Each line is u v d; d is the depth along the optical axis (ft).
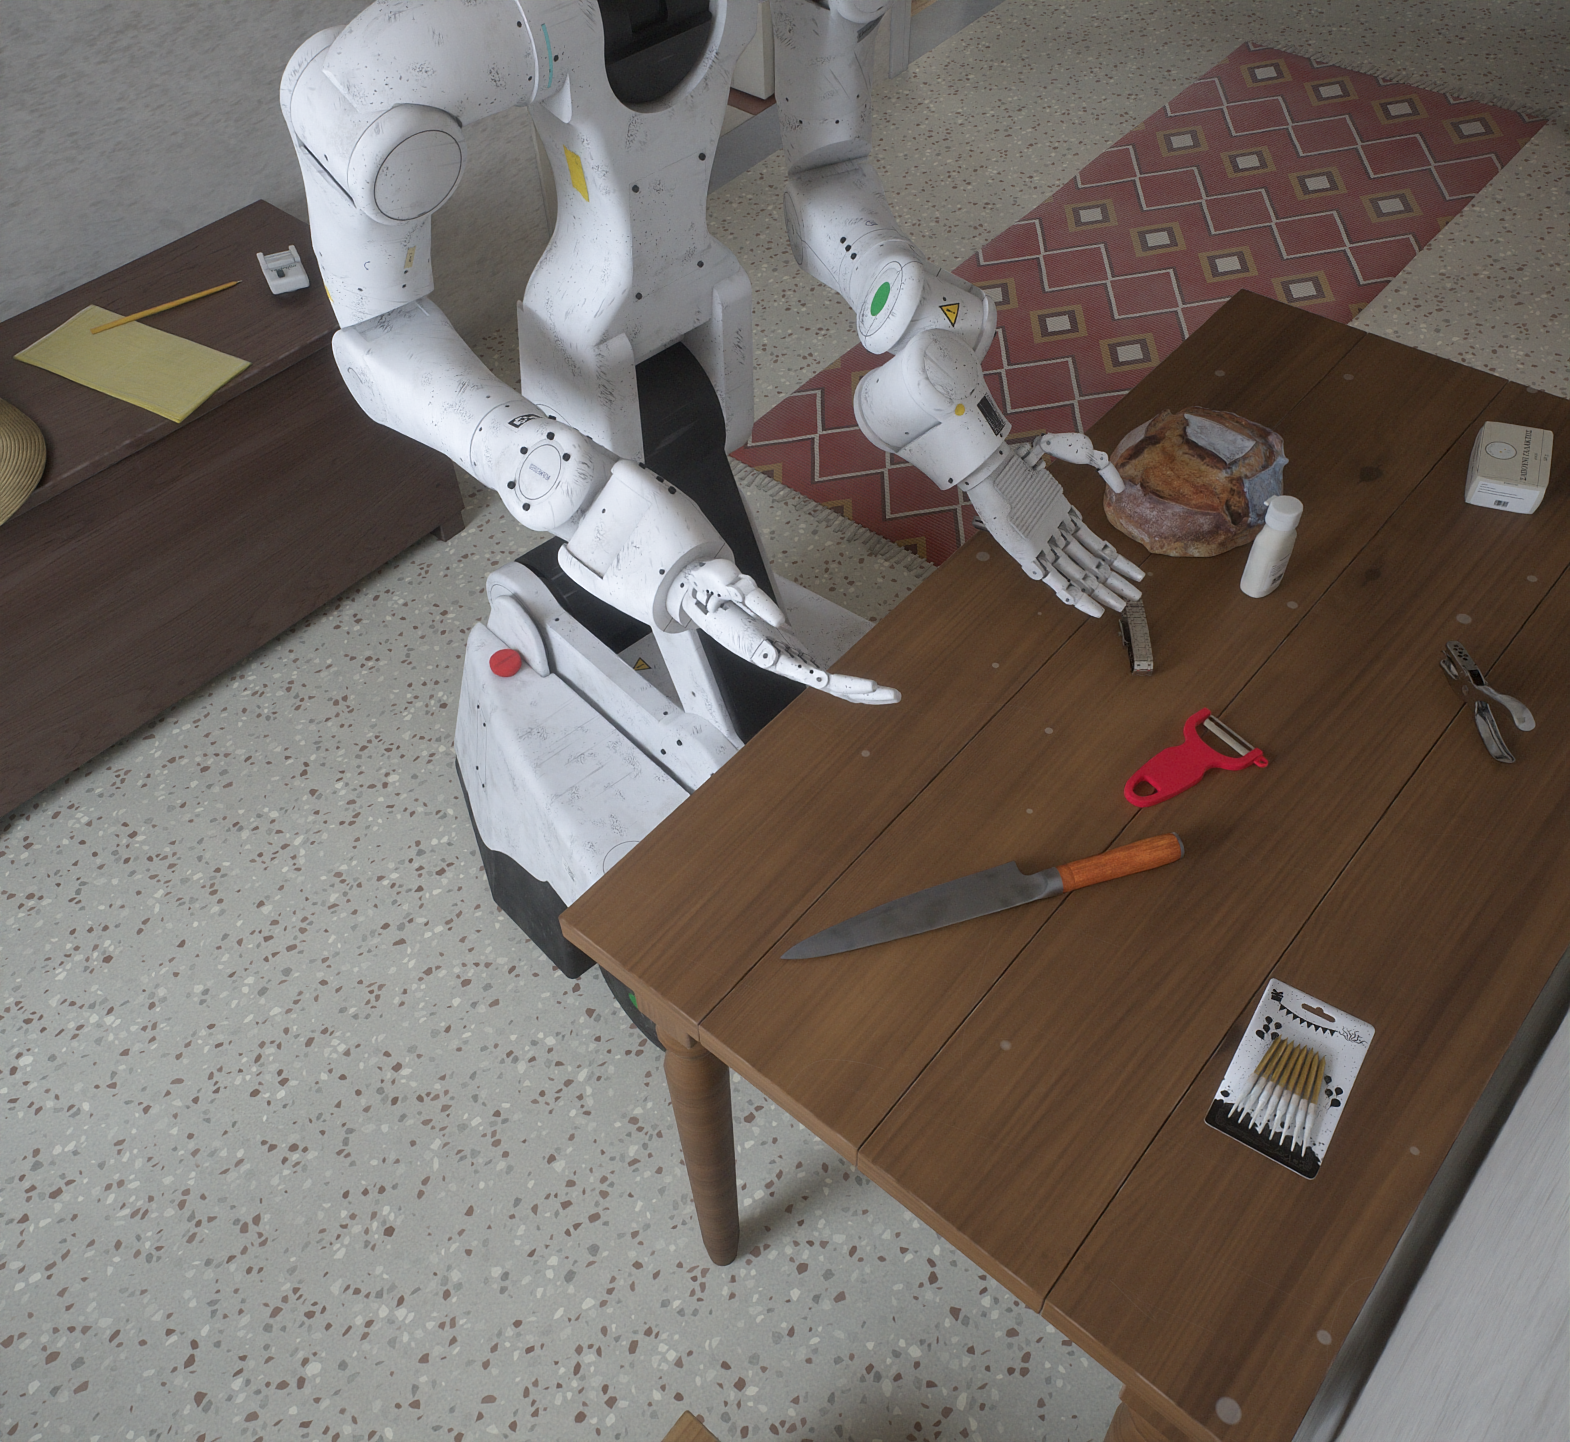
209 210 7.709
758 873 3.686
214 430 6.687
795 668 3.080
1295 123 11.037
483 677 5.903
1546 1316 1.700
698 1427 4.501
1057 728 3.978
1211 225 10.190
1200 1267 3.004
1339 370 4.999
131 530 6.609
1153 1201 3.095
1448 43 11.718
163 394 6.534
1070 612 4.277
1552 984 4.285
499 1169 5.778
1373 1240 3.035
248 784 7.143
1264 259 9.881
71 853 6.900
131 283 7.144
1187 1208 3.084
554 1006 6.254
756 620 3.171
